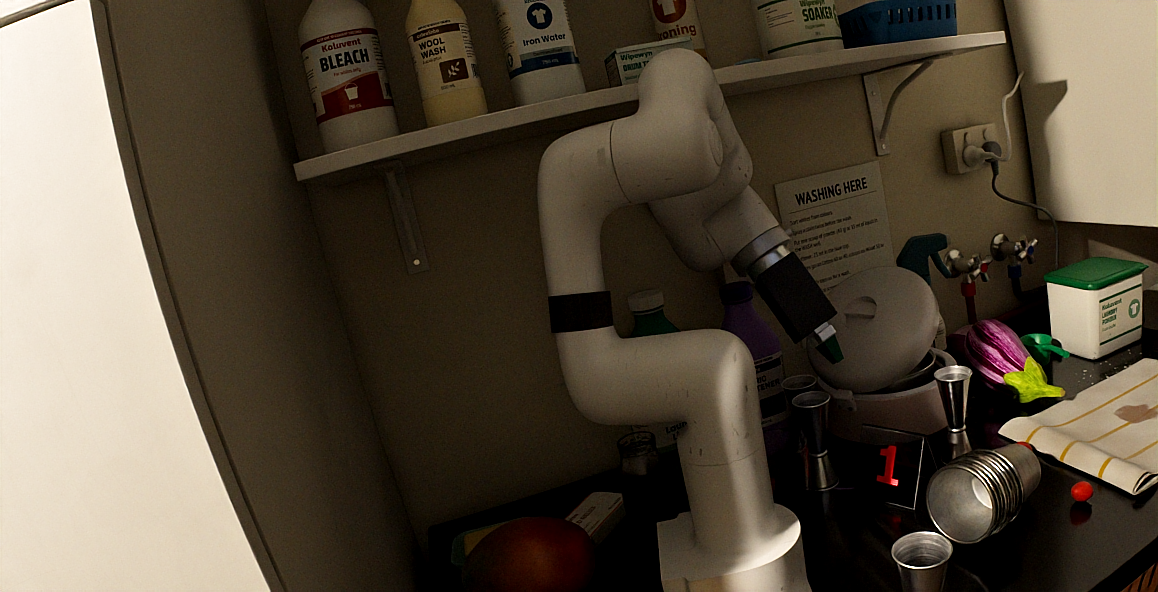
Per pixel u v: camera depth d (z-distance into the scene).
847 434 0.849
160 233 0.317
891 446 0.725
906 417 0.796
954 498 0.636
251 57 0.642
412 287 0.888
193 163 0.395
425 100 0.719
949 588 0.553
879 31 0.830
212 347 0.357
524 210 0.915
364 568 0.561
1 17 0.258
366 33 0.702
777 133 0.999
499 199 0.903
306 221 0.774
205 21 0.480
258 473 0.374
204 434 0.317
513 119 0.670
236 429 0.360
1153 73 0.832
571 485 0.973
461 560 0.809
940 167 1.093
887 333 0.795
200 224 0.386
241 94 0.568
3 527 0.289
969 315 1.110
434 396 0.916
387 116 0.724
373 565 0.601
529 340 0.941
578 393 0.596
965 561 0.581
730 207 0.774
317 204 0.840
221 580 0.328
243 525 0.329
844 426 0.850
